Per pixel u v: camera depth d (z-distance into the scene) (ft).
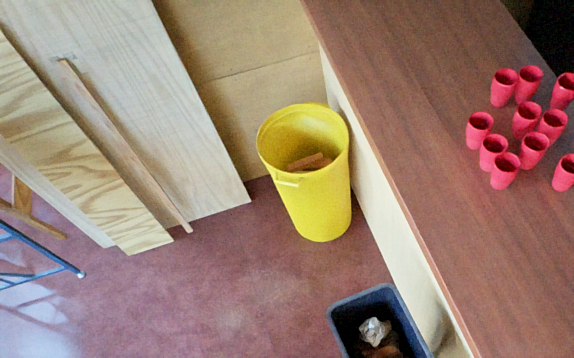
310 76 6.768
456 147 3.959
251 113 6.975
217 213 8.067
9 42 4.625
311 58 6.502
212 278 7.570
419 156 3.927
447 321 4.979
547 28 7.354
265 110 7.022
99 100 5.580
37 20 4.619
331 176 6.125
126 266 7.690
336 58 4.405
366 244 7.759
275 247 7.774
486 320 3.333
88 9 4.715
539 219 3.659
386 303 5.073
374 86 4.255
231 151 7.518
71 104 5.503
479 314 3.353
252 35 5.886
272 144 6.488
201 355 7.056
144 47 5.238
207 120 6.357
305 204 6.605
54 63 5.045
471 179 3.823
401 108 4.143
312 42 6.285
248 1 5.498
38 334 7.242
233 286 7.504
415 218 3.684
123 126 5.985
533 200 3.730
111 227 7.108
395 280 7.314
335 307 4.592
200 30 5.595
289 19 5.878
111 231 7.175
